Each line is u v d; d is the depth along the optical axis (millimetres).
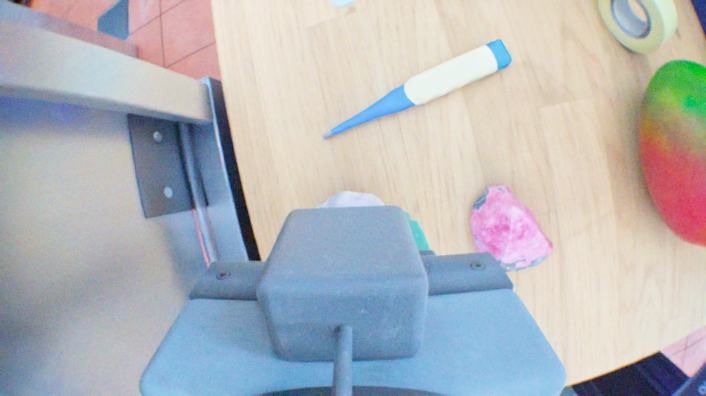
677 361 893
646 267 171
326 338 57
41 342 86
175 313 178
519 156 184
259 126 214
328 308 54
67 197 120
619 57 162
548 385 51
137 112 153
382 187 202
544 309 189
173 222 198
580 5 164
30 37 78
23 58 76
